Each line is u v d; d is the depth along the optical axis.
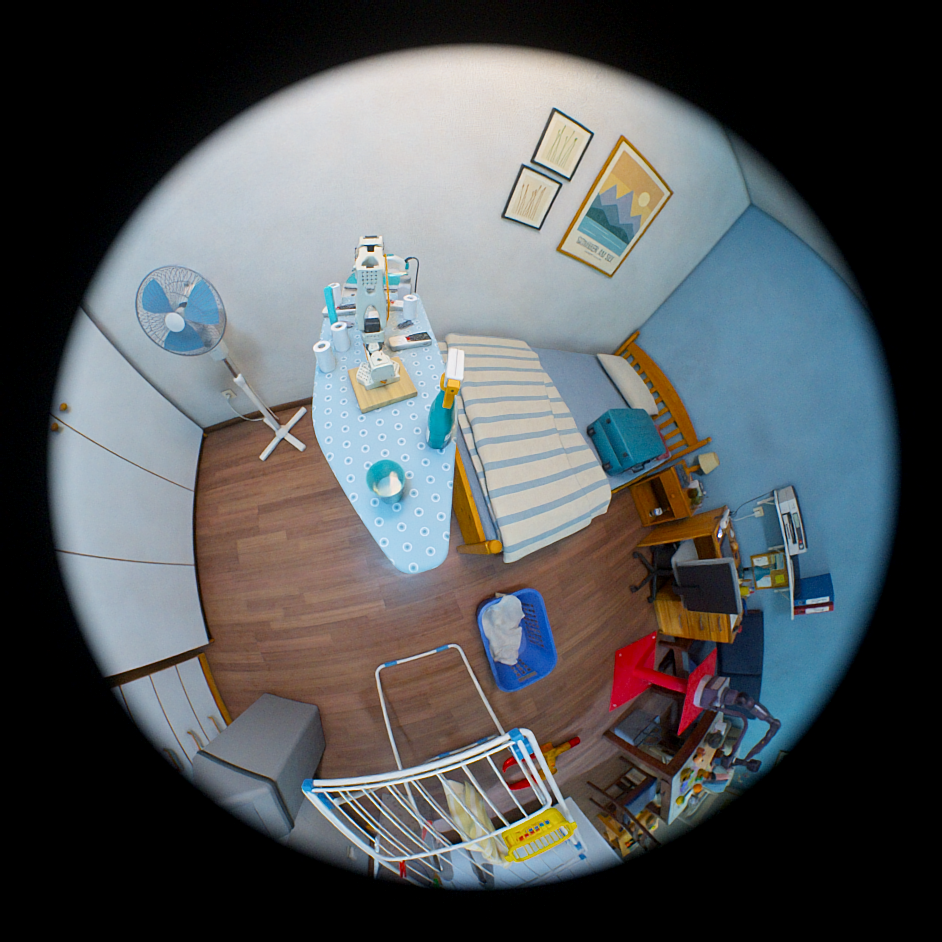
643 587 1.463
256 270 0.437
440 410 0.373
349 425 0.439
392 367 0.432
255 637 0.674
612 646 1.194
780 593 0.583
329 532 1.066
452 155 0.317
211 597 0.643
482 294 1.028
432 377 0.549
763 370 0.688
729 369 0.940
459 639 1.027
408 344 0.554
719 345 0.950
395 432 0.462
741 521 1.014
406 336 0.560
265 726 0.317
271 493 1.025
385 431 0.457
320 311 0.782
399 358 0.525
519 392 1.096
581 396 1.419
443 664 0.943
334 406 0.444
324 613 0.886
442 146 0.276
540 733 0.818
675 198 0.378
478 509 0.910
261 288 0.517
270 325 0.696
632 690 1.037
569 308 1.250
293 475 1.110
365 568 1.054
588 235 0.713
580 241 0.752
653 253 0.787
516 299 1.111
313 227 0.418
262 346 0.764
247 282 0.453
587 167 0.353
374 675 0.818
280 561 0.909
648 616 1.364
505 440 0.950
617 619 1.293
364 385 0.461
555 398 1.211
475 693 0.899
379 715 0.707
